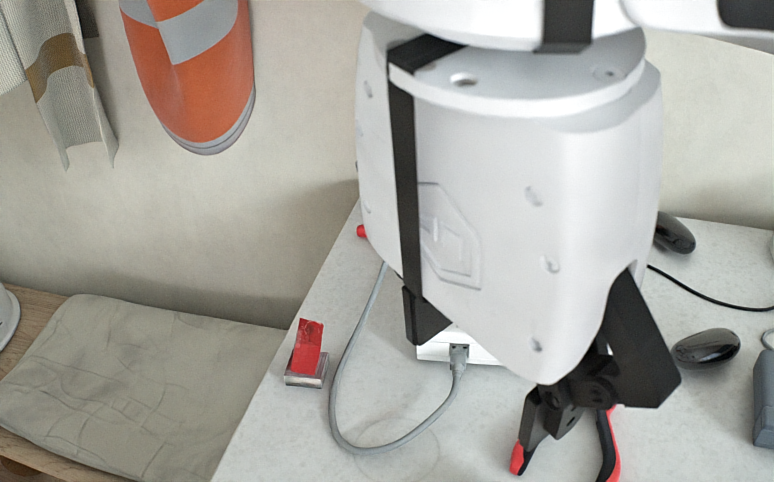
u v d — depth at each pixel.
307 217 0.911
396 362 0.570
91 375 0.936
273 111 0.826
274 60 0.783
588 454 0.482
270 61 0.785
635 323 0.191
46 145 0.957
